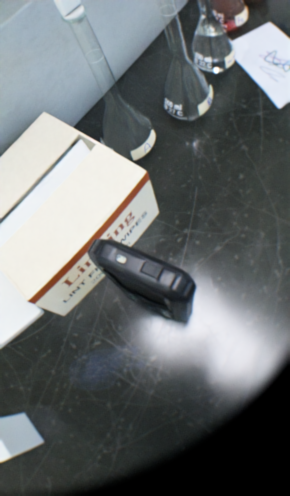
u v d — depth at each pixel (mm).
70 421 188
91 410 188
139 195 231
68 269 220
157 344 199
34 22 298
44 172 274
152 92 352
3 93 316
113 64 375
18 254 238
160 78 356
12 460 179
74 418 189
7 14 292
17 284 223
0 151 346
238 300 181
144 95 356
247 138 252
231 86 293
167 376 176
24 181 278
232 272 198
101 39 348
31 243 238
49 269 217
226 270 202
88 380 208
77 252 215
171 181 280
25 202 249
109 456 149
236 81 292
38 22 300
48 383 222
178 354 184
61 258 218
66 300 244
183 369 173
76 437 175
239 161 246
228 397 134
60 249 223
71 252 217
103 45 354
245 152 247
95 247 155
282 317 146
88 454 158
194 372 166
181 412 148
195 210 249
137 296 189
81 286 246
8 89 317
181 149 292
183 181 272
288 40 267
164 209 268
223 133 272
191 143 288
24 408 214
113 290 250
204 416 134
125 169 233
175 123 312
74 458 160
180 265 230
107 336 226
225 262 207
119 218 228
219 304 189
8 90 317
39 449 179
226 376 147
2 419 182
